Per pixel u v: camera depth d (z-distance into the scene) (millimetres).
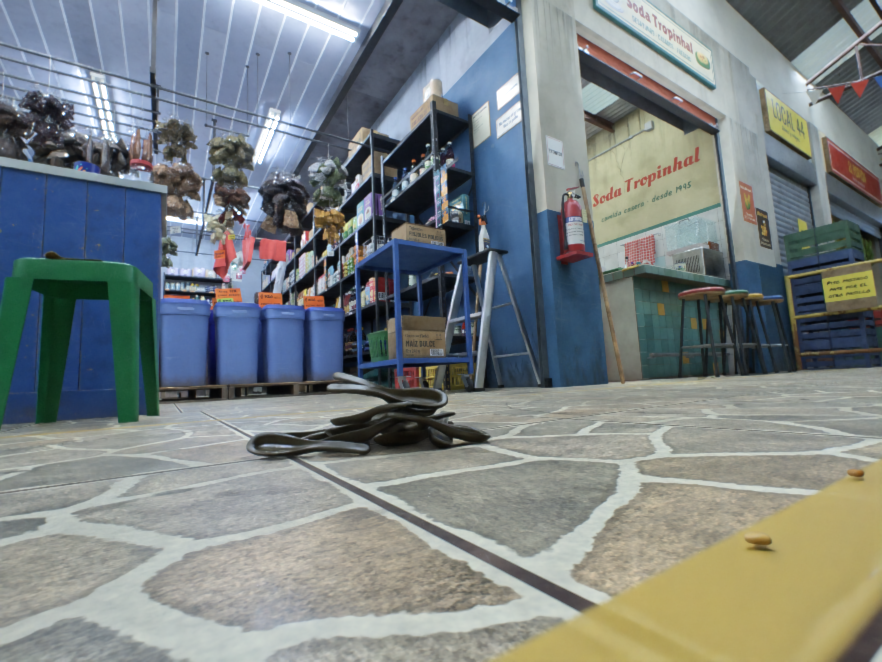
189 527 232
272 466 402
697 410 740
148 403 1456
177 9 3581
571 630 122
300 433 519
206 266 8971
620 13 3321
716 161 4347
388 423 477
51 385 1359
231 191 3713
